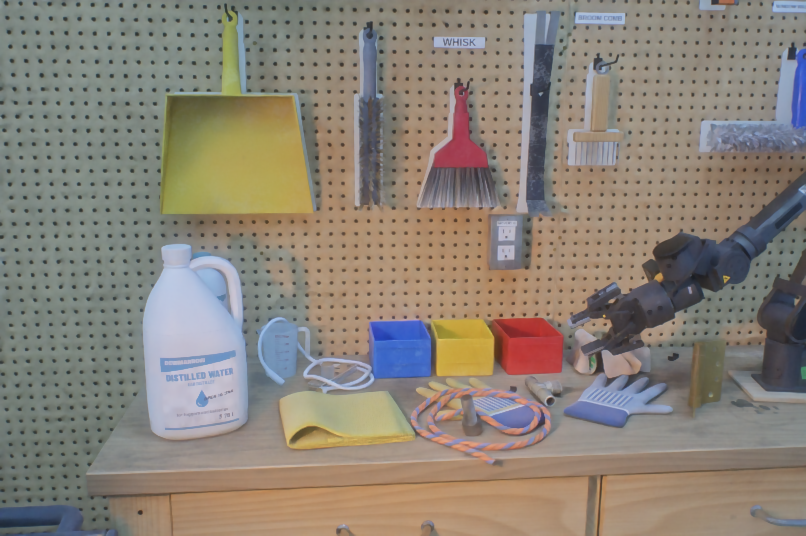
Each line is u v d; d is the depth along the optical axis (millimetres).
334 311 1566
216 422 1174
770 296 1396
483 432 1209
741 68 1571
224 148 1434
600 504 1207
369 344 1543
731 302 1649
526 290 1603
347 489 1123
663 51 1520
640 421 1255
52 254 1486
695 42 1550
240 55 1443
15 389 1535
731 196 1599
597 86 1484
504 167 1538
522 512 1159
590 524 1196
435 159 1471
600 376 1424
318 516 1127
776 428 1231
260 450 1141
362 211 1528
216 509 1109
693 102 1548
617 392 1344
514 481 1147
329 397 1313
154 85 1439
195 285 1163
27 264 1485
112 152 1457
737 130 1506
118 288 1513
